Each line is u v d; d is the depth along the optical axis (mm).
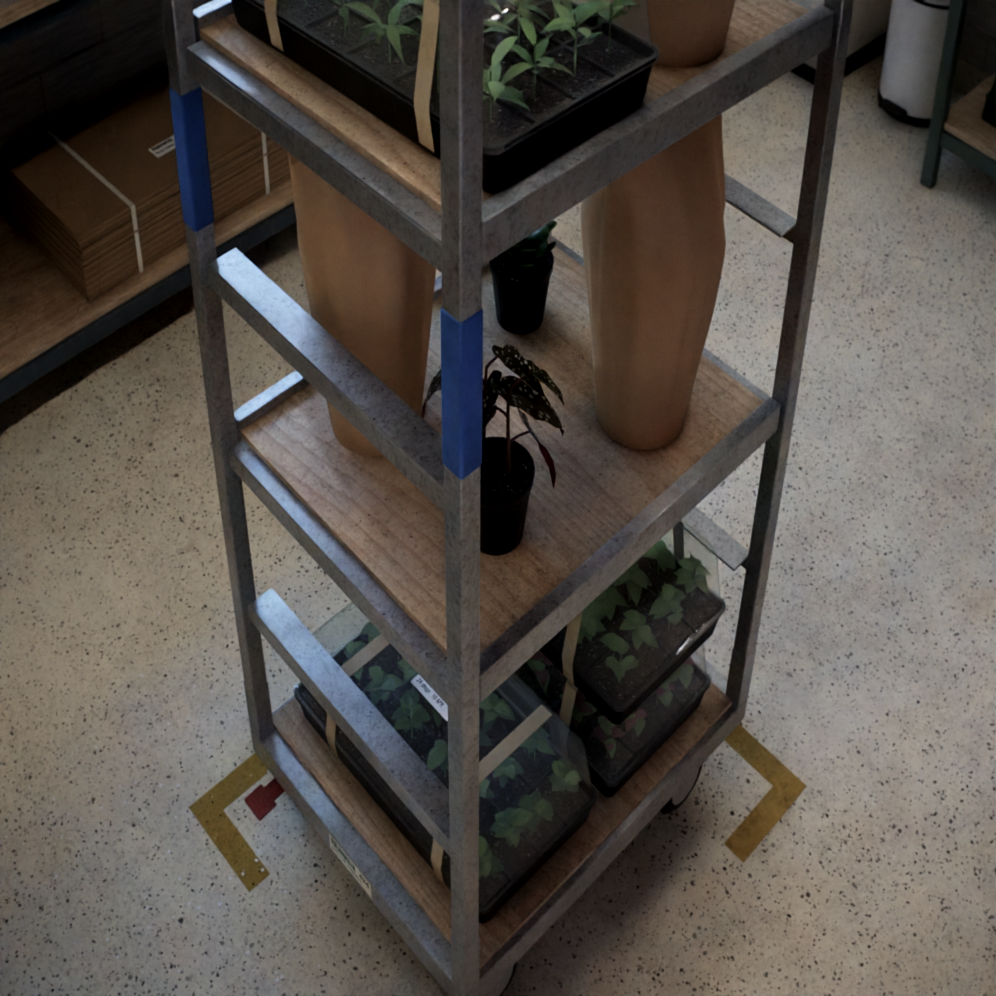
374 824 2047
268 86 1430
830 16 1542
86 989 2055
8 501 2797
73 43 3256
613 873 2237
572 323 2008
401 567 1672
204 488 2836
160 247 3059
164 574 2669
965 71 4076
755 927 2168
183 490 2831
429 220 1256
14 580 2645
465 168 1156
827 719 2458
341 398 1506
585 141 1315
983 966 2107
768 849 2269
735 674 2192
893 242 3524
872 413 3046
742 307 3302
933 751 2407
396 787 1799
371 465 1793
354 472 1784
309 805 2079
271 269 3370
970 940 2141
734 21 1542
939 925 2162
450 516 1387
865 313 3303
